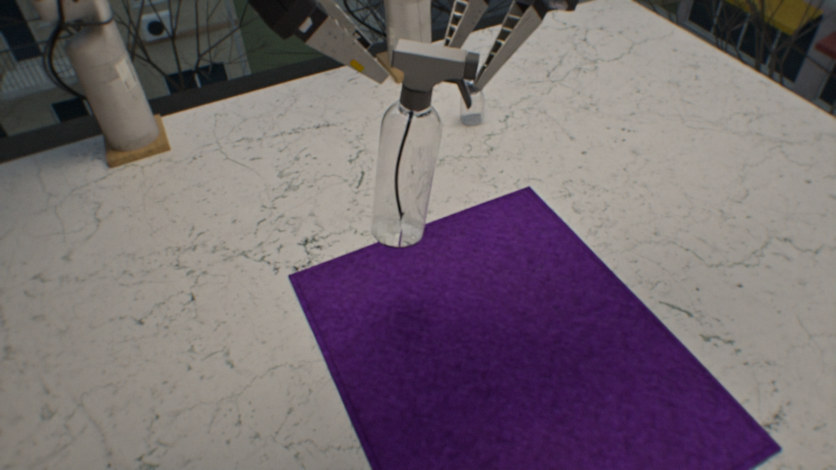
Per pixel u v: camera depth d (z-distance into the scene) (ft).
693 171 3.294
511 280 2.772
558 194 3.199
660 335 2.524
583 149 3.467
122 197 3.318
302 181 3.355
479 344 2.529
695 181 3.234
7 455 2.250
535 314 2.629
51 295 2.824
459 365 2.460
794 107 3.702
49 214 3.241
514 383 2.391
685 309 2.631
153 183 3.394
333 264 2.884
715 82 3.933
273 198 3.262
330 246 2.988
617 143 3.497
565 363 2.447
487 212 3.101
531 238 2.958
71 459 2.234
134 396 2.422
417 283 2.780
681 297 2.679
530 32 1.870
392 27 3.894
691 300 2.665
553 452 2.182
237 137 3.680
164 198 3.297
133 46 38.130
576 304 2.659
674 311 2.626
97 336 2.643
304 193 3.281
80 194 3.352
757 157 3.362
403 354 2.508
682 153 3.410
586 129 3.605
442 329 2.591
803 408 2.270
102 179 3.440
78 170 3.511
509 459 2.170
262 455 2.227
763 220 3.004
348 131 3.678
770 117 3.633
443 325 2.606
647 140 3.507
